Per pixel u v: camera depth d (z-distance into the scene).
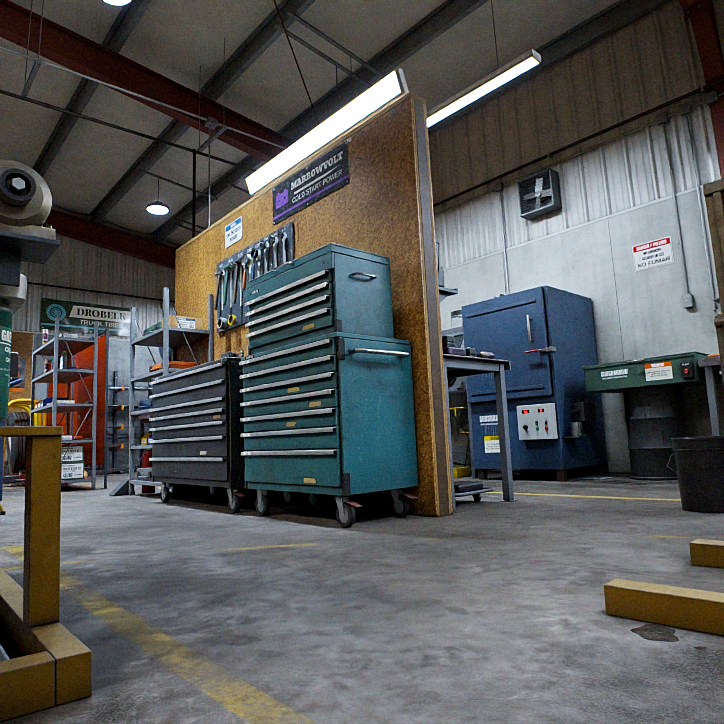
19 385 9.039
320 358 2.827
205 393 3.768
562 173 5.723
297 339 3.104
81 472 6.045
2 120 7.364
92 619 1.397
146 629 1.310
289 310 3.100
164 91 6.300
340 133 3.823
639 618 1.213
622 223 5.207
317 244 3.891
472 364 3.412
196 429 3.841
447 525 2.672
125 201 9.583
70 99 6.953
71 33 5.618
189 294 5.448
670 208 4.884
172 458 4.054
